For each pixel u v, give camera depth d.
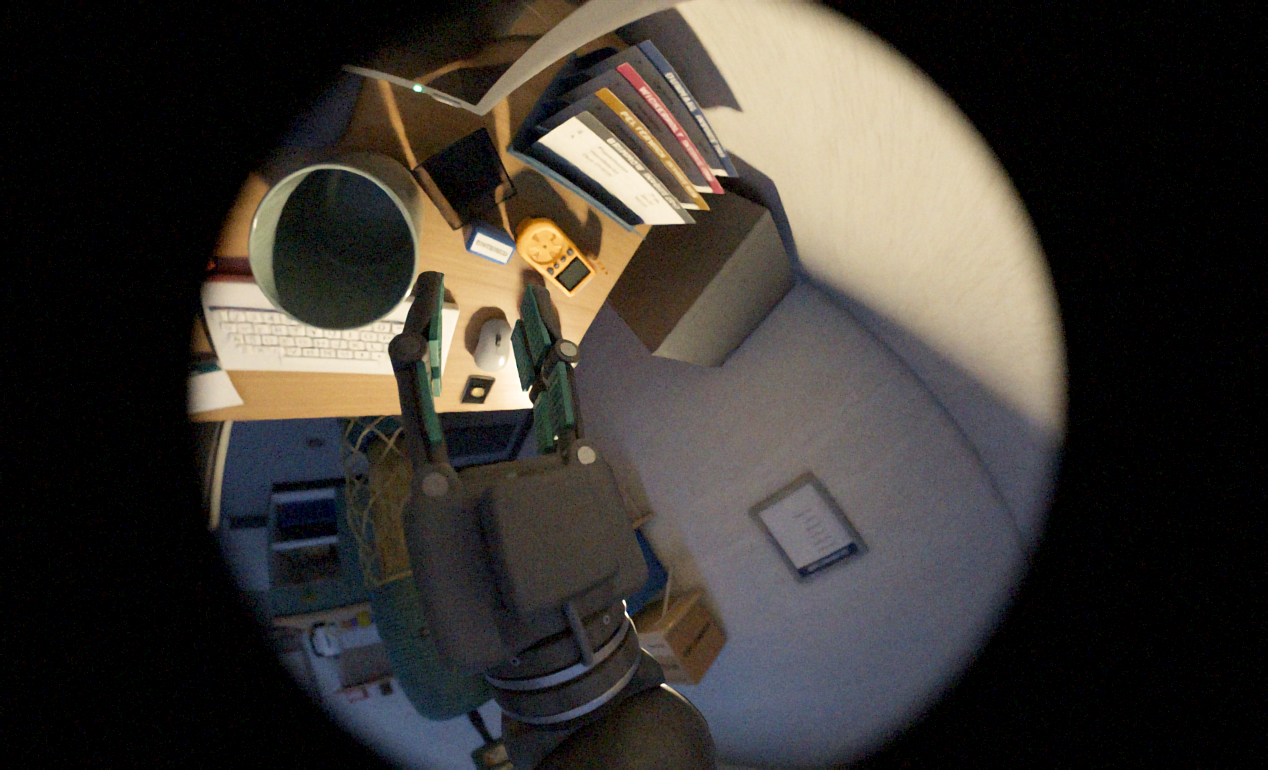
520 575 0.051
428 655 0.428
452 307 0.325
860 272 0.374
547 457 0.097
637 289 0.558
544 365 0.132
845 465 0.621
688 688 0.940
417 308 0.090
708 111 0.257
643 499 1.147
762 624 0.747
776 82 0.138
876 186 0.173
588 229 0.364
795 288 0.706
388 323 0.276
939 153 0.078
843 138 0.151
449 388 0.449
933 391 0.440
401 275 0.210
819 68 0.092
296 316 0.126
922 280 0.228
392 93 0.107
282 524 0.774
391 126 0.133
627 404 1.205
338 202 0.149
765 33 0.086
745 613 0.797
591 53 0.142
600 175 0.254
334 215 0.155
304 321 0.133
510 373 0.514
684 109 0.185
